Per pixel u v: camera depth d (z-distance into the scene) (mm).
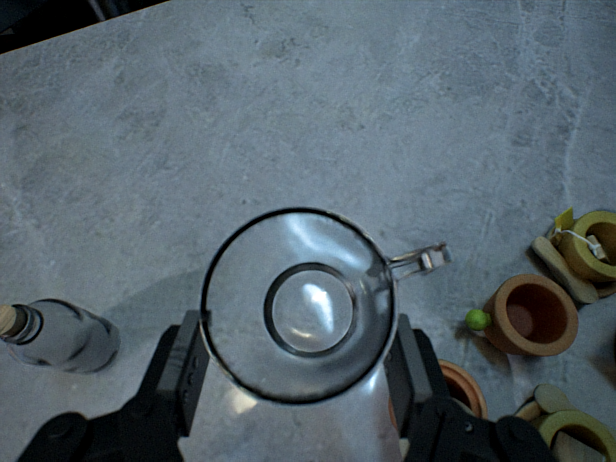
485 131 378
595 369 298
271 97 386
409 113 384
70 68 392
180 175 350
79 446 100
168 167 353
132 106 377
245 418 278
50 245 322
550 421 249
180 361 124
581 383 294
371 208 344
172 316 303
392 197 348
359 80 398
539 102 394
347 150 365
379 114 382
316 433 276
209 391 284
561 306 277
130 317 302
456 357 298
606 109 393
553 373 296
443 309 312
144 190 343
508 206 348
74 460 98
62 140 360
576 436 260
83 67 393
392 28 426
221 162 356
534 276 282
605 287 313
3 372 285
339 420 280
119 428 103
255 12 429
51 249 321
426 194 351
